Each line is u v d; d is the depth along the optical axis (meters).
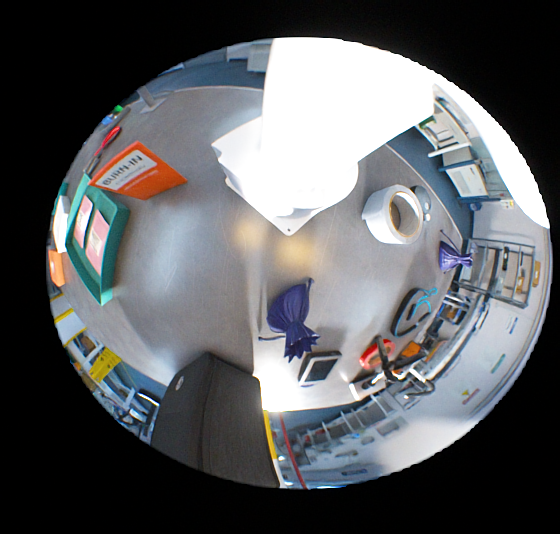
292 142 0.057
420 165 1.212
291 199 0.120
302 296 0.189
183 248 0.169
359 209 0.216
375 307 0.265
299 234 0.203
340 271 0.229
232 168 0.102
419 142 1.153
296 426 1.973
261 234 0.192
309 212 0.149
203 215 0.168
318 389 0.296
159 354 0.180
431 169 1.275
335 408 1.938
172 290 0.174
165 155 0.124
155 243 0.155
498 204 0.968
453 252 0.252
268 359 0.235
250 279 0.200
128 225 0.132
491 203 1.163
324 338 0.251
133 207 0.129
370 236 0.230
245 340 0.216
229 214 0.176
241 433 0.073
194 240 0.171
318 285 0.225
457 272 1.875
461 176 1.031
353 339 0.271
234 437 0.060
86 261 0.092
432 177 1.297
